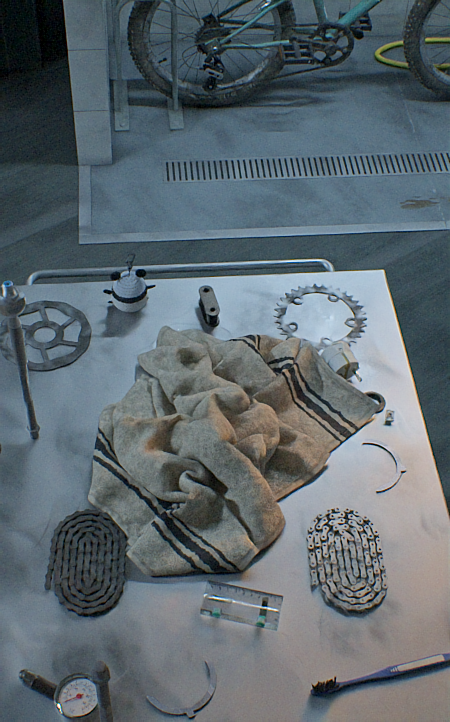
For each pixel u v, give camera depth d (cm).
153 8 310.5
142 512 138.2
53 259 291.9
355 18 318.7
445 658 126.6
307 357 153.9
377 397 152.8
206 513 136.0
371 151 326.5
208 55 317.0
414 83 350.4
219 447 135.8
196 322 161.6
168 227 301.4
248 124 333.4
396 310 283.2
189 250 295.8
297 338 156.0
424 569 135.1
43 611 129.7
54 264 290.6
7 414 149.1
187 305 163.9
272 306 164.3
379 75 352.8
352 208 309.1
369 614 130.7
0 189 310.1
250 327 161.3
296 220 305.0
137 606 130.5
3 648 126.4
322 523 138.2
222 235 299.4
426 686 124.9
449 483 247.5
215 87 330.4
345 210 308.4
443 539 138.0
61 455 144.9
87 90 297.8
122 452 141.0
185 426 139.1
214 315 159.1
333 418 149.9
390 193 313.9
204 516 136.0
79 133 308.7
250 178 316.2
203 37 315.8
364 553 135.5
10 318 127.9
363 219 306.1
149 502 138.9
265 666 125.9
